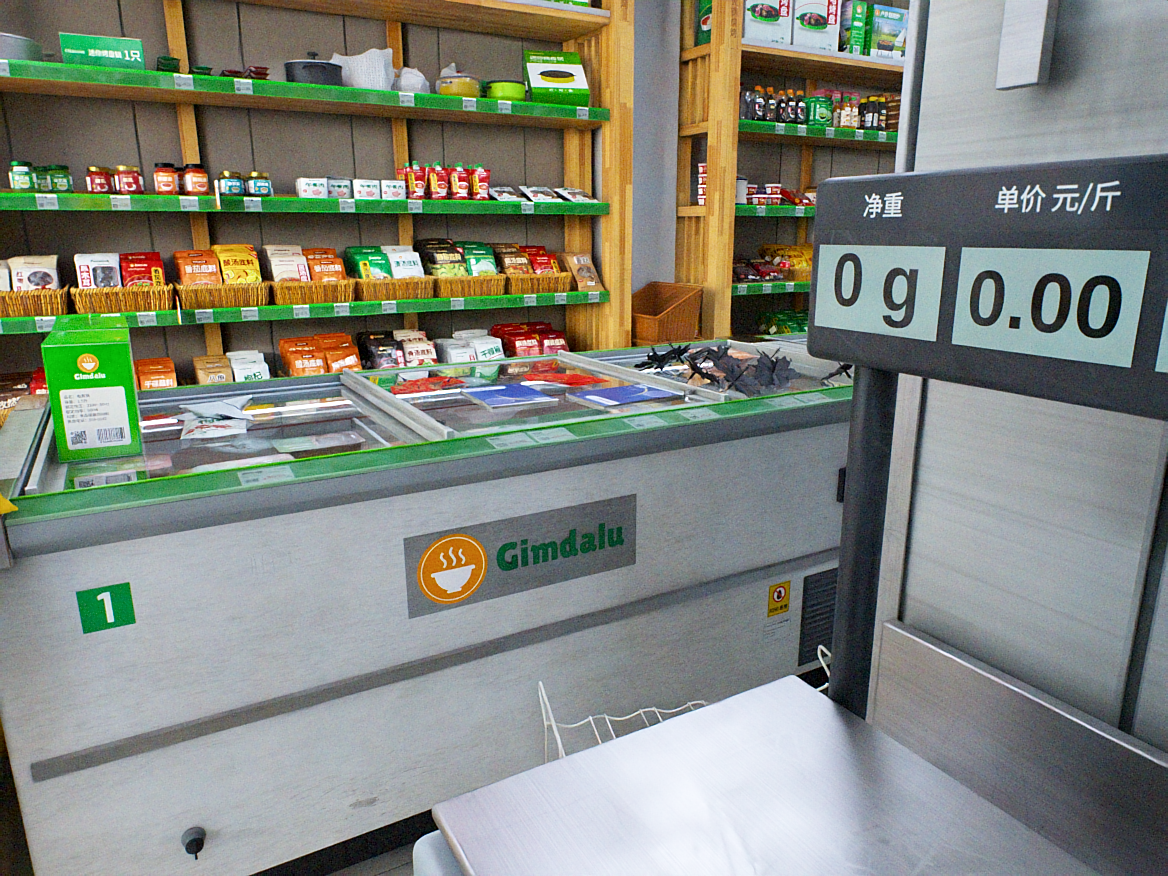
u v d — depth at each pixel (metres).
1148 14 0.395
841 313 0.394
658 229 4.150
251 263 3.061
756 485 1.852
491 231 3.888
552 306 4.142
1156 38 0.393
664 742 0.403
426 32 3.538
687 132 4.095
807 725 0.417
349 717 1.465
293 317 3.086
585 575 1.663
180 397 1.987
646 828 0.345
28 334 3.055
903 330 0.363
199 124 3.185
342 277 3.216
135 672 1.263
